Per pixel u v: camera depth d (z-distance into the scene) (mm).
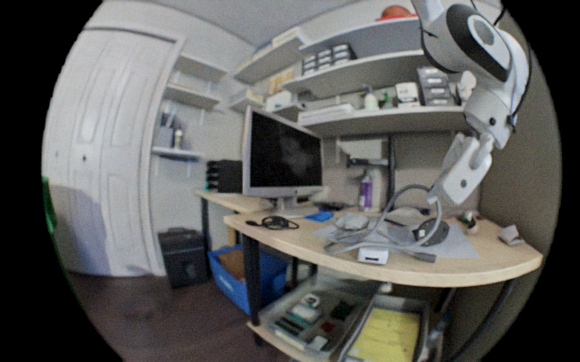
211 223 1272
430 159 637
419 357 131
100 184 491
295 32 917
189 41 931
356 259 260
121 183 658
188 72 997
